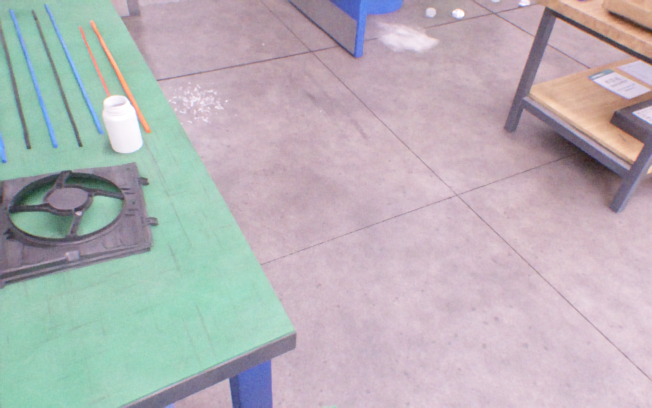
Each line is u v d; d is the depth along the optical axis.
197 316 0.663
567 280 1.789
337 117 2.443
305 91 2.596
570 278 1.797
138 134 0.890
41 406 0.575
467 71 2.826
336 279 1.734
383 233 1.902
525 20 3.335
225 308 0.674
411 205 2.022
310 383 1.463
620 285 1.788
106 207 0.797
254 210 1.954
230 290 0.695
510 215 2.010
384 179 2.129
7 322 0.647
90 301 0.673
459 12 3.299
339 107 2.507
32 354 0.618
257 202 1.987
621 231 1.979
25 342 0.628
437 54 2.953
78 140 0.903
